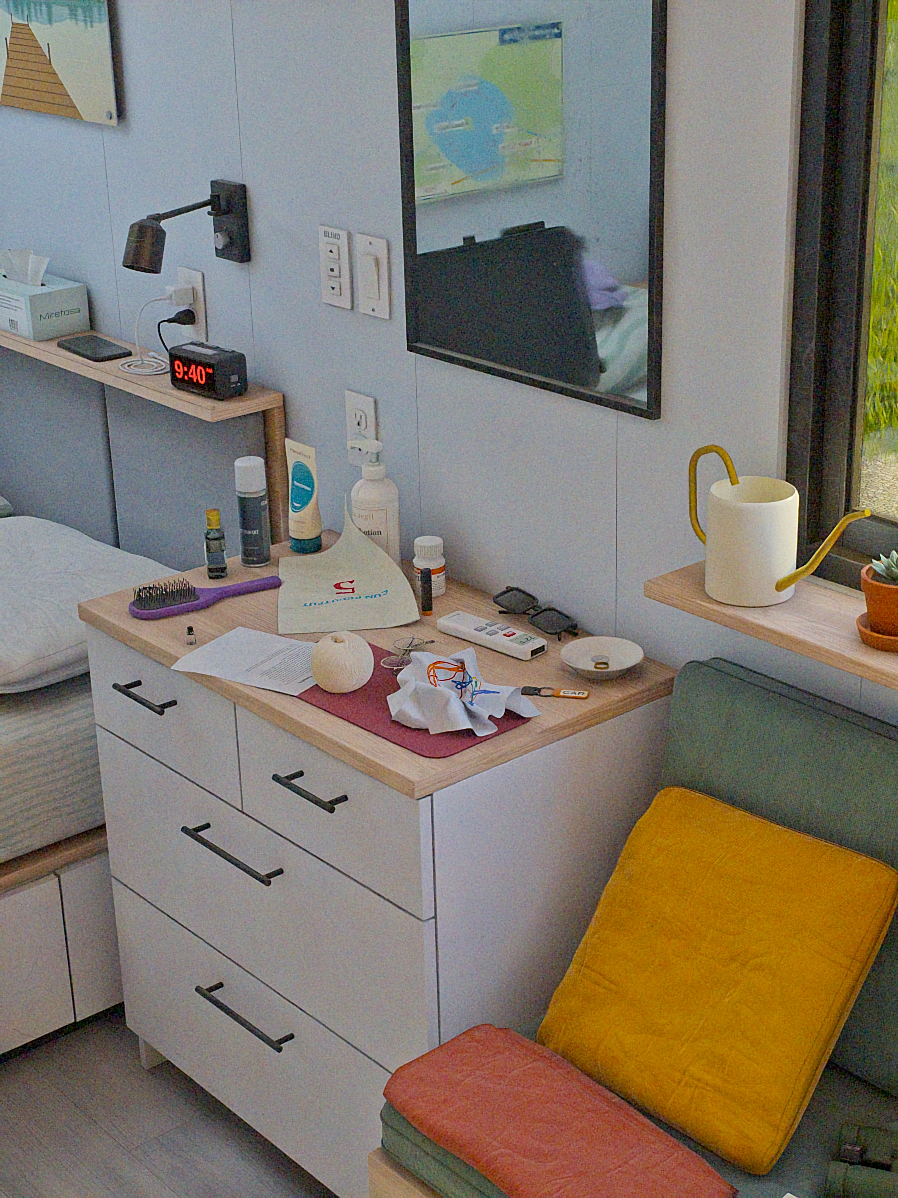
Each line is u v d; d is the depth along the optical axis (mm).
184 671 2603
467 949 2392
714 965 2203
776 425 2287
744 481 2288
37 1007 3044
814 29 2117
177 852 2775
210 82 2988
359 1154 2600
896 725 2267
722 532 2221
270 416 3064
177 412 3204
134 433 3331
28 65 3357
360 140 2744
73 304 3421
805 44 2131
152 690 2704
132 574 3170
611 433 2507
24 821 2957
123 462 3387
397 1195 2282
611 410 2495
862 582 2117
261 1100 2777
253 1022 2733
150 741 2749
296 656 2588
